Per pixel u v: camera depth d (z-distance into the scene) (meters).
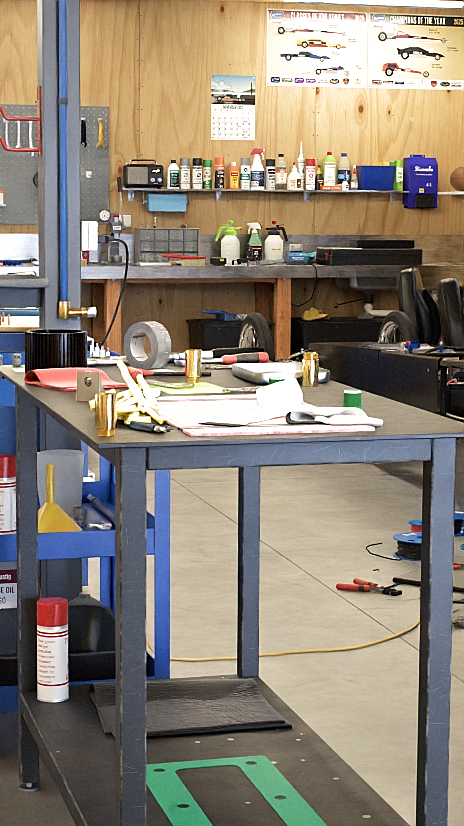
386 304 11.690
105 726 3.323
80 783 3.007
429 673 2.619
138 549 2.476
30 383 3.171
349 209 11.541
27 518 3.527
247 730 3.316
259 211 11.380
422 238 11.677
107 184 11.076
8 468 3.818
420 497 7.275
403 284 9.364
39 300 4.540
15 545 3.704
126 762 2.510
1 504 3.822
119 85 11.039
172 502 7.113
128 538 2.470
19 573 3.538
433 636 2.613
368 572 5.781
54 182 4.467
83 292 11.139
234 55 11.211
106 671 3.819
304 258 10.939
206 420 2.631
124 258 11.160
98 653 3.791
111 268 10.560
